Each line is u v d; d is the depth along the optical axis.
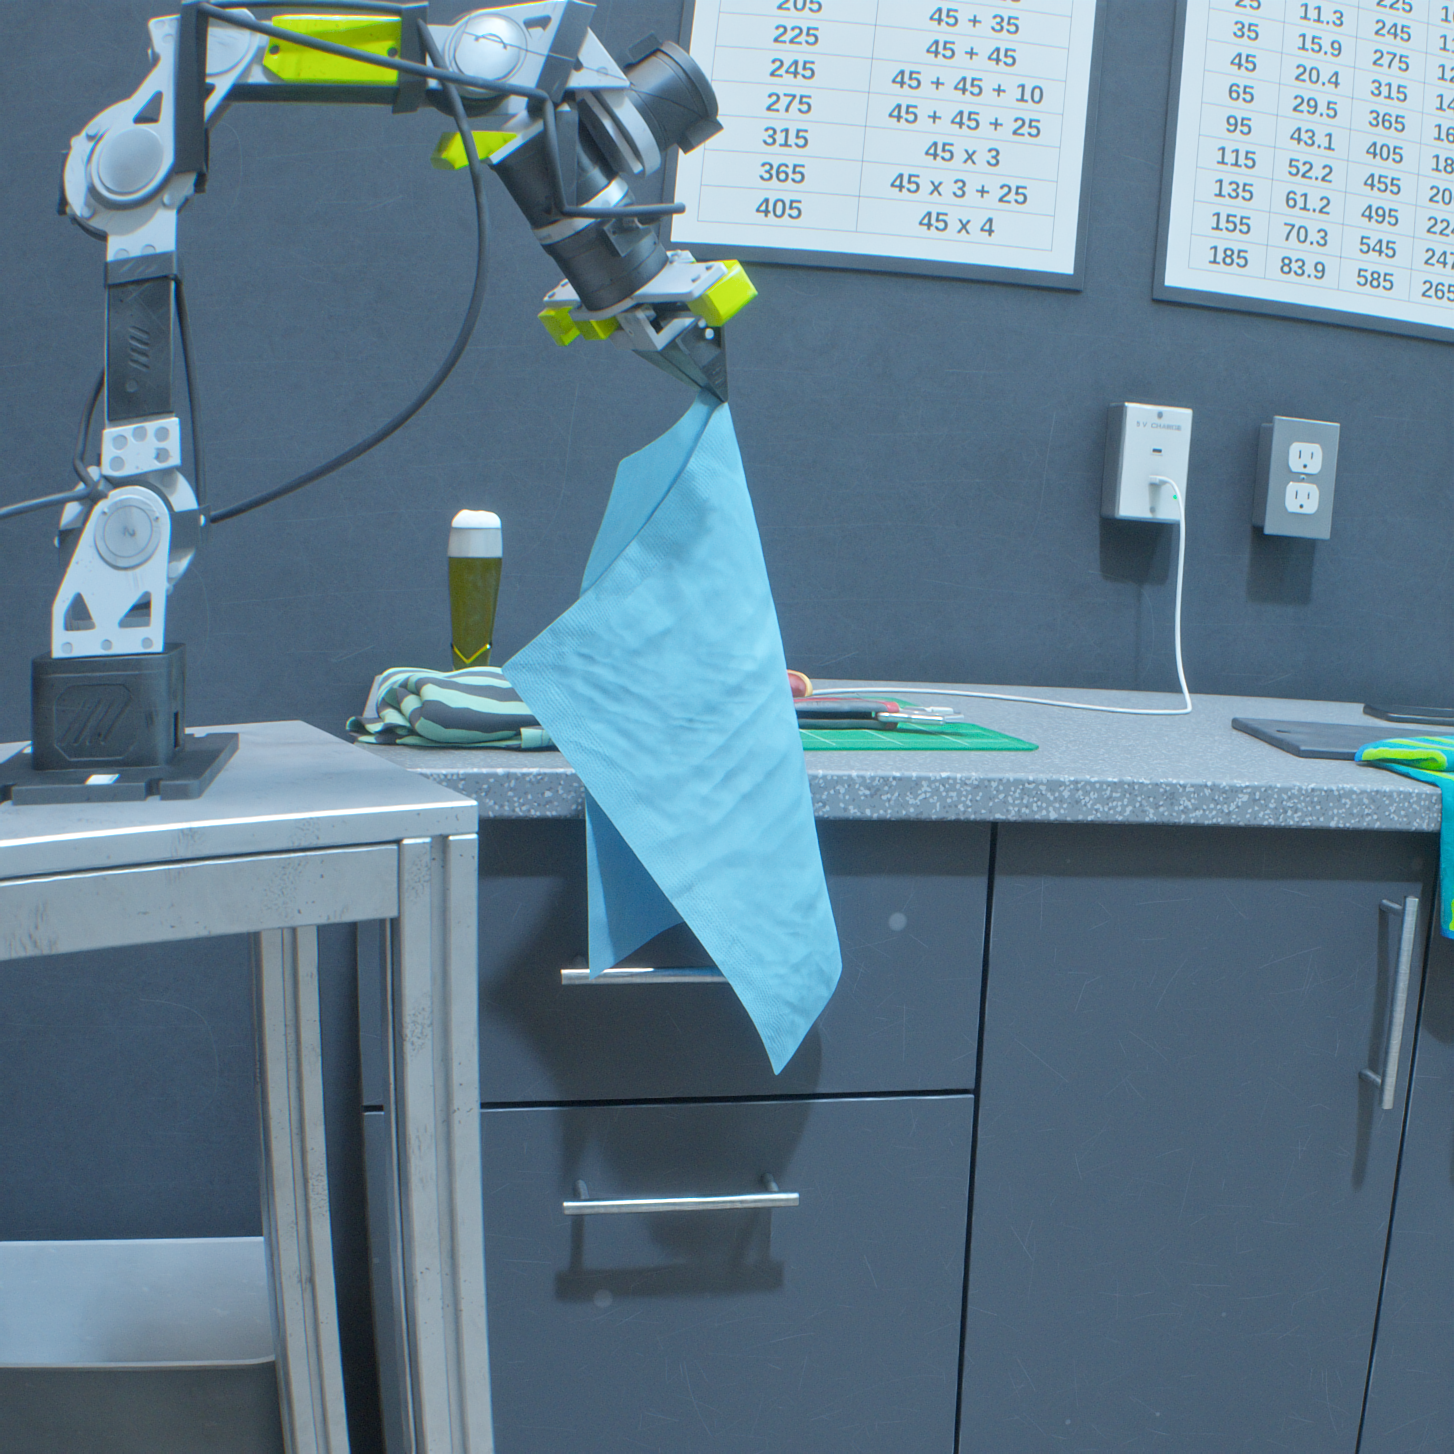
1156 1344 1.416
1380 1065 1.408
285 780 0.902
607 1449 1.293
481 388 1.535
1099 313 1.696
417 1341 0.928
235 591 1.514
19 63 1.271
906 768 1.210
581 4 0.848
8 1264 1.574
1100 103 1.631
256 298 1.439
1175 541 1.789
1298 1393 1.473
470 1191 0.925
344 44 0.807
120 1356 1.633
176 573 0.861
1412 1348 1.498
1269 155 1.694
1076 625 1.782
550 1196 1.226
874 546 1.696
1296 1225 1.425
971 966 1.277
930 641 1.741
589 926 1.084
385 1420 1.231
